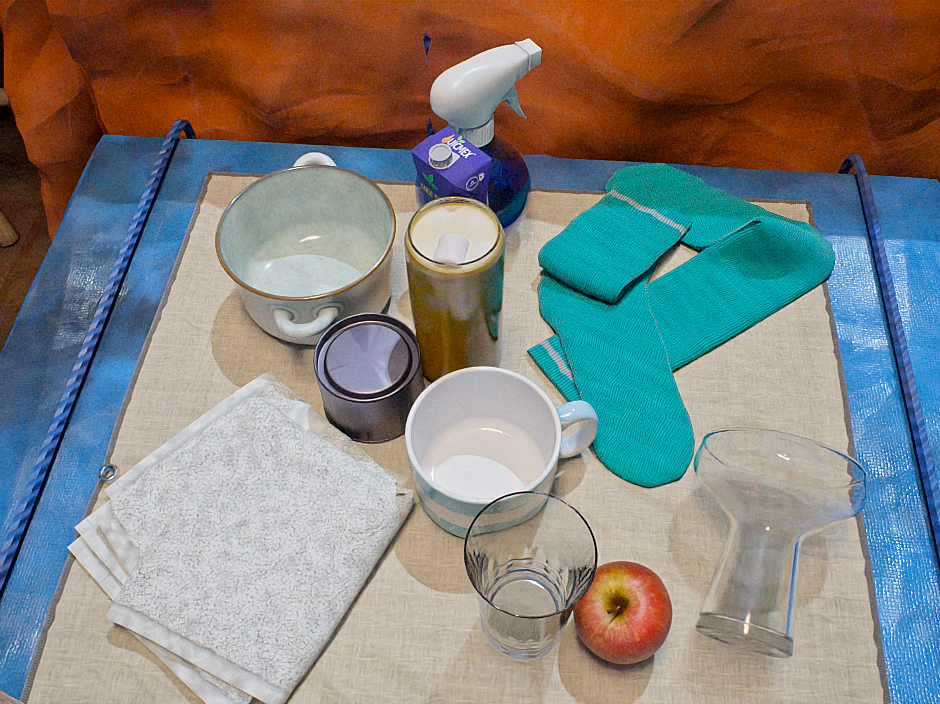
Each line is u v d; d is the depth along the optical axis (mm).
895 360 701
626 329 699
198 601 568
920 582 600
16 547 614
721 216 773
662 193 791
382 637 583
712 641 579
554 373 687
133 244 767
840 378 691
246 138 944
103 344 718
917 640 579
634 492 639
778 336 713
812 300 734
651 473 638
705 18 789
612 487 641
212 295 743
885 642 579
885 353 705
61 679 570
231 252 695
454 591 599
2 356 712
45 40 866
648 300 718
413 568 610
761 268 739
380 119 912
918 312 727
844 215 787
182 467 627
